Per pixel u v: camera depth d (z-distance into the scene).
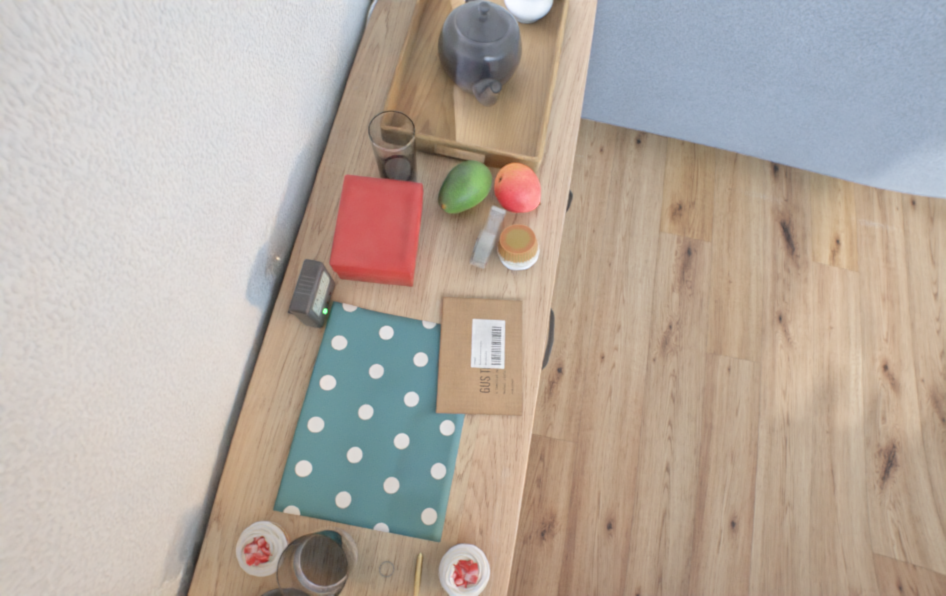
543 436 1.522
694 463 1.534
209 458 0.678
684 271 1.711
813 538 1.496
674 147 1.848
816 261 1.764
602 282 1.677
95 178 0.381
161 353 0.520
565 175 0.862
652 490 1.503
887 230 1.826
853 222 1.824
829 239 1.794
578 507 1.473
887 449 1.592
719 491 1.516
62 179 0.353
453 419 0.733
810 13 1.149
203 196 0.541
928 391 1.659
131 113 0.404
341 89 0.908
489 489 0.710
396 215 0.744
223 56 0.517
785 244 1.772
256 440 0.705
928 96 1.328
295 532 0.676
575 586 1.413
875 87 1.308
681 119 1.563
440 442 0.722
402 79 0.877
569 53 0.935
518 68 0.909
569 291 1.660
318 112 0.822
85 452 0.430
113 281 0.425
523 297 0.794
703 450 1.547
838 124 1.447
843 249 1.787
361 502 0.692
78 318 0.393
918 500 1.554
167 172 0.469
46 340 0.367
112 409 0.455
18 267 0.336
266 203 0.700
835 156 1.571
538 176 0.857
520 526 1.447
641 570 1.437
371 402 0.730
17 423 0.362
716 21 1.209
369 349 0.751
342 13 0.828
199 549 0.693
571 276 1.675
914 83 1.293
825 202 1.838
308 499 0.685
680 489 1.509
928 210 1.864
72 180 0.361
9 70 0.316
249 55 0.569
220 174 0.566
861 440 1.593
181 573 0.650
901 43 1.195
